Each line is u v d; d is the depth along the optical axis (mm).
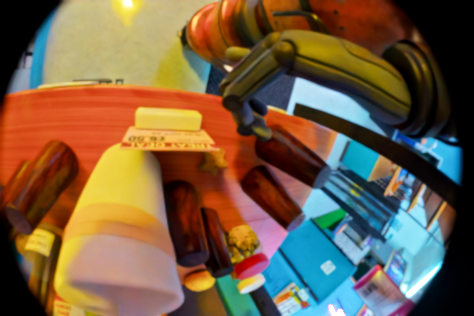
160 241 81
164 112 133
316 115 233
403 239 3650
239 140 203
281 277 1859
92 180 94
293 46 58
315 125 245
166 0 590
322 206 2648
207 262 174
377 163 1527
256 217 302
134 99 133
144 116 125
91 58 593
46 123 96
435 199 932
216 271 162
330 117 210
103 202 74
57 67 496
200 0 657
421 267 1829
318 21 161
